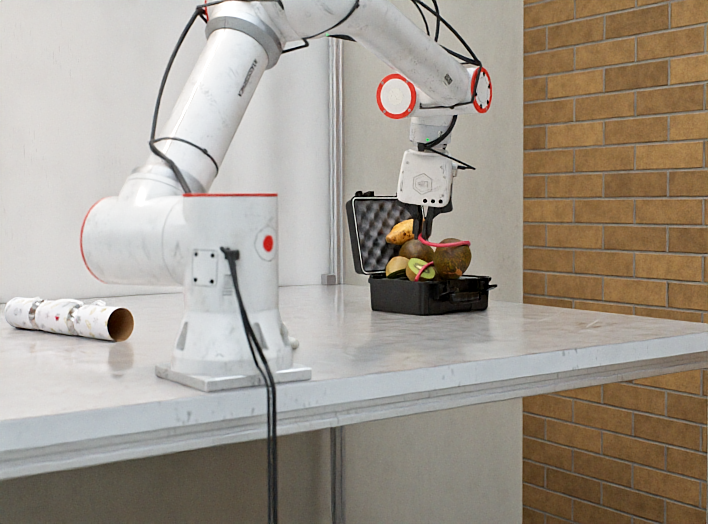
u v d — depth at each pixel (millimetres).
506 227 3163
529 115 3166
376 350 1485
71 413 1056
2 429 1016
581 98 2993
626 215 2873
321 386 1236
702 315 2682
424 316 1924
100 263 1297
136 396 1140
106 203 1315
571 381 1511
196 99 1378
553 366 1469
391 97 1796
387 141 2877
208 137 1360
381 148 2865
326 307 2099
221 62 1409
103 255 1288
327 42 2687
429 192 1931
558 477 3117
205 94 1382
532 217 3170
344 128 2788
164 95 2432
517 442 3226
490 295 3134
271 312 1227
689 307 2714
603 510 2977
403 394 1311
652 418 2824
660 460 2806
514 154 3172
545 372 1460
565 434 3088
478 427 3124
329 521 2806
